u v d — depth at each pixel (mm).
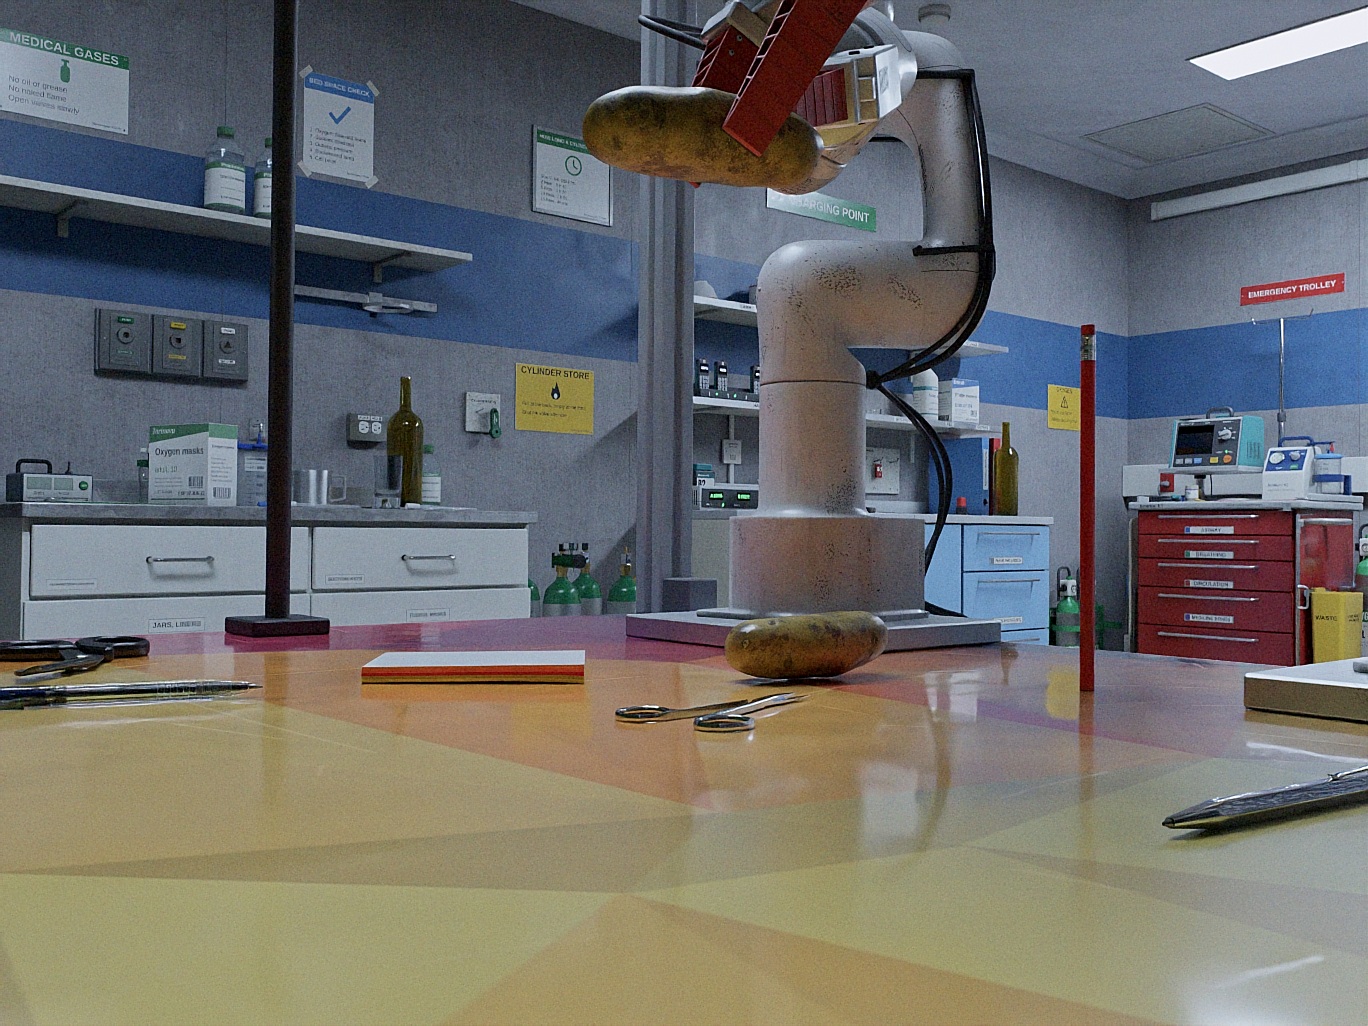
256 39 3425
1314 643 4863
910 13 4281
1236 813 348
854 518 890
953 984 227
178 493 2923
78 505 2606
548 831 339
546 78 4029
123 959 236
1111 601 6101
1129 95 5061
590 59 4140
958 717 554
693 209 1231
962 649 878
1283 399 5470
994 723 538
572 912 267
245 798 376
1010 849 324
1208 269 5899
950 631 893
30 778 403
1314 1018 212
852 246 925
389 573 3067
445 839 329
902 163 5138
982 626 916
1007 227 5590
